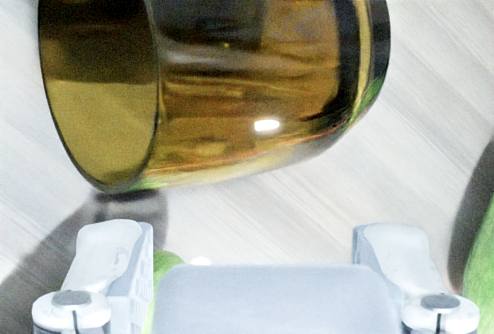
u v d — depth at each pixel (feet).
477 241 1.474
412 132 1.456
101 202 1.280
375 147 1.434
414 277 0.647
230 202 1.353
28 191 1.240
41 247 1.256
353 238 0.730
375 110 1.427
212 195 1.341
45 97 1.234
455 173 1.496
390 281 0.649
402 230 0.714
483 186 1.520
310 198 1.402
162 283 0.387
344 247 1.434
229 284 0.379
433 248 1.497
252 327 0.349
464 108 1.488
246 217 1.365
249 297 0.369
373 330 0.348
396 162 1.452
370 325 0.351
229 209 1.354
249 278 0.384
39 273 1.259
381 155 1.440
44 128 1.238
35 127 1.234
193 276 0.385
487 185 1.523
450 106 1.478
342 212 1.426
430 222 1.489
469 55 1.480
